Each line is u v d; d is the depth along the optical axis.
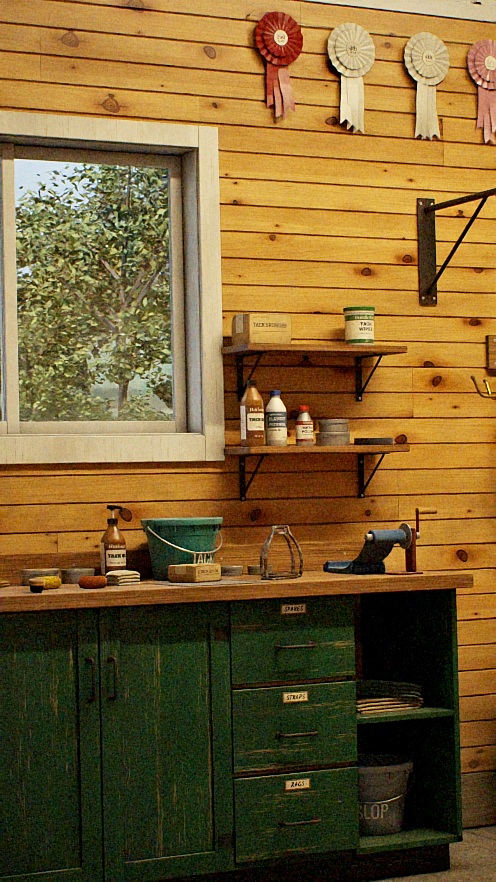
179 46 5.865
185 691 5.166
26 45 5.629
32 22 5.640
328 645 5.371
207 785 5.186
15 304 5.659
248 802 5.235
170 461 5.780
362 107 6.141
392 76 6.224
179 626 5.164
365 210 6.157
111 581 5.302
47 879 4.953
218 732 5.200
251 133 5.971
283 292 6.004
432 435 6.246
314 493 6.030
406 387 6.205
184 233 5.948
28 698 4.954
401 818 5.653
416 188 6.251
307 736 5.329
